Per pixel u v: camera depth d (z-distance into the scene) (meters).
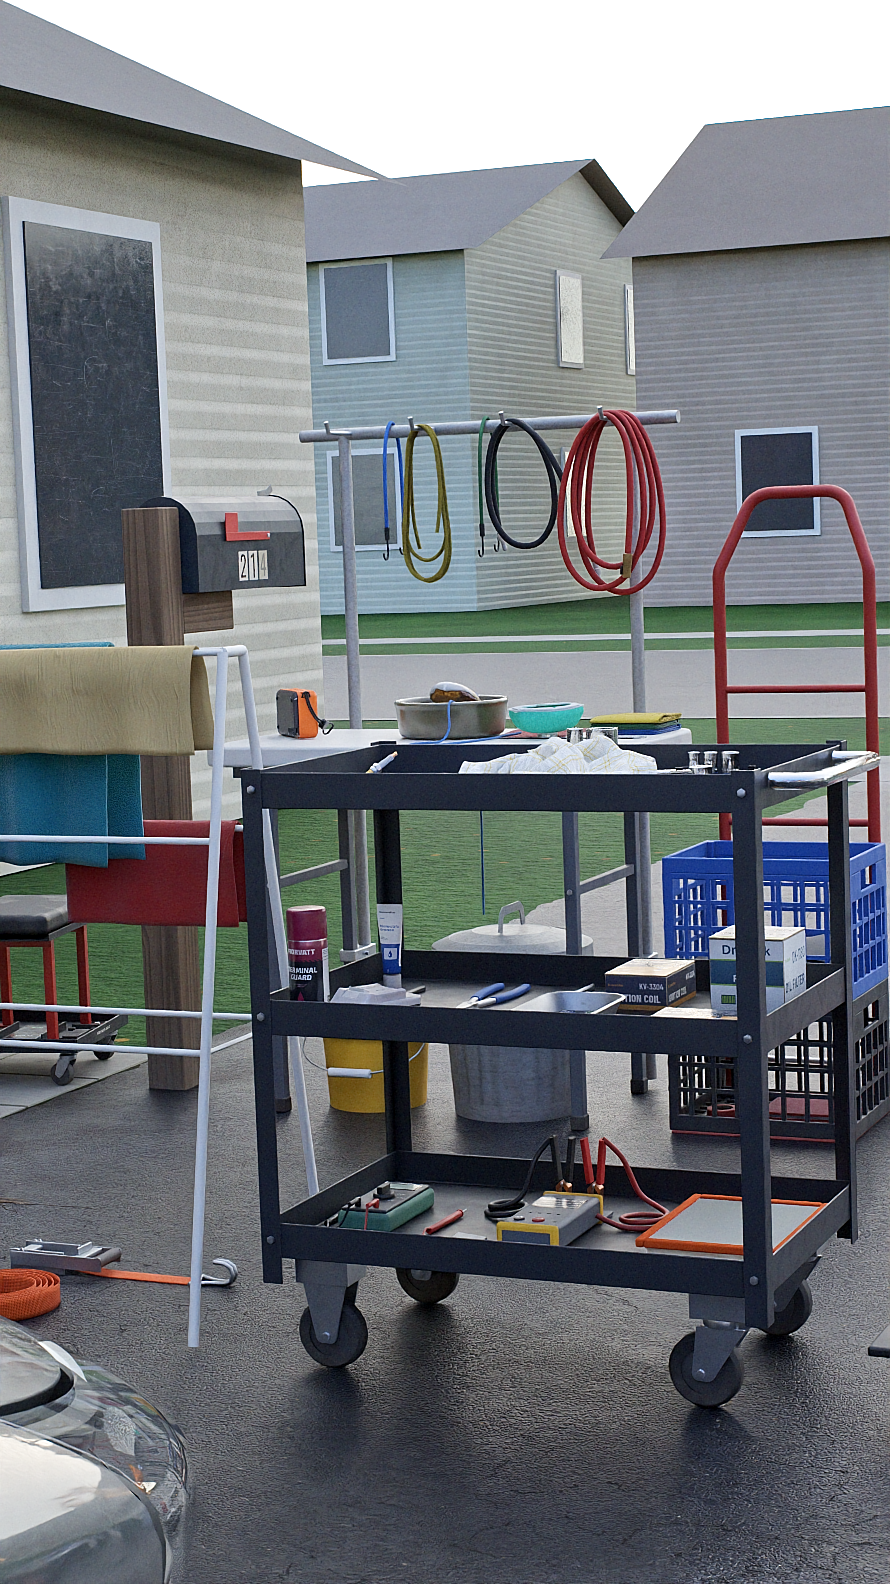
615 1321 3.824
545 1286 4.014
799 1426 3.352
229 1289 4.061
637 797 3.336
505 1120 5.133
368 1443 3.349
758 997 3.295
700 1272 3.367
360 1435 3.380
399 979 3.894
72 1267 4.158
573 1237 3.614
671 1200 3.831
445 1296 3.932
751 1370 3.580
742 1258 3.456
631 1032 3.372
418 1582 2.899
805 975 3.652
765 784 3.323
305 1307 3.951
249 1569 2.953
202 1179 3.765
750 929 3.290
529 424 5.369
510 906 5.209
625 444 5.204
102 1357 3.744
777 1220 3.580
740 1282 3.347
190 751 3.841
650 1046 3.363
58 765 4.006
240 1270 4.164
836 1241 4.203
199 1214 3.761
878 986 4.999
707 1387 3.428
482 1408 3.466
